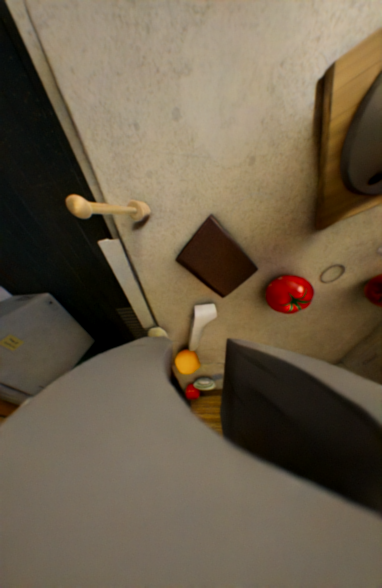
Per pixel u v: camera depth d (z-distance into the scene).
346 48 0.096
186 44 0.097
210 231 0.163
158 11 0.090
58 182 0.846
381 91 0.095
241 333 0.307
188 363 0.306
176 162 0.136
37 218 0.979
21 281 1.338
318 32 0.093
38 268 1.239
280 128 0.120
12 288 1.398
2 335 1.034
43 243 1.093
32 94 0.640
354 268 0.201
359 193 0.136
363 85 0.100
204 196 0.153
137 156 0.135
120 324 1.709
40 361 1.258
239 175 0.141
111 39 0.097
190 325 0.295
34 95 0.641
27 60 0.583
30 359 1.188
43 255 1.158
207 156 0.133
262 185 0.145
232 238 0.170
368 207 0.147
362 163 0.117
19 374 1.112
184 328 0.302
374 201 0.143
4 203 0.925
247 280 0.220
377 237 0.174
